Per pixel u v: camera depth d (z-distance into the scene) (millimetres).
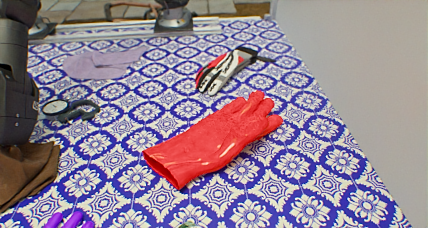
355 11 533
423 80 383
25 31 510
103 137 587
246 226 430
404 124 425
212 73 725
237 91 706
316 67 728
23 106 495
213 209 454
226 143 502
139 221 440
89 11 3096
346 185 484
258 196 471
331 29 633
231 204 460
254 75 762
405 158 428
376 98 489
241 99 620
